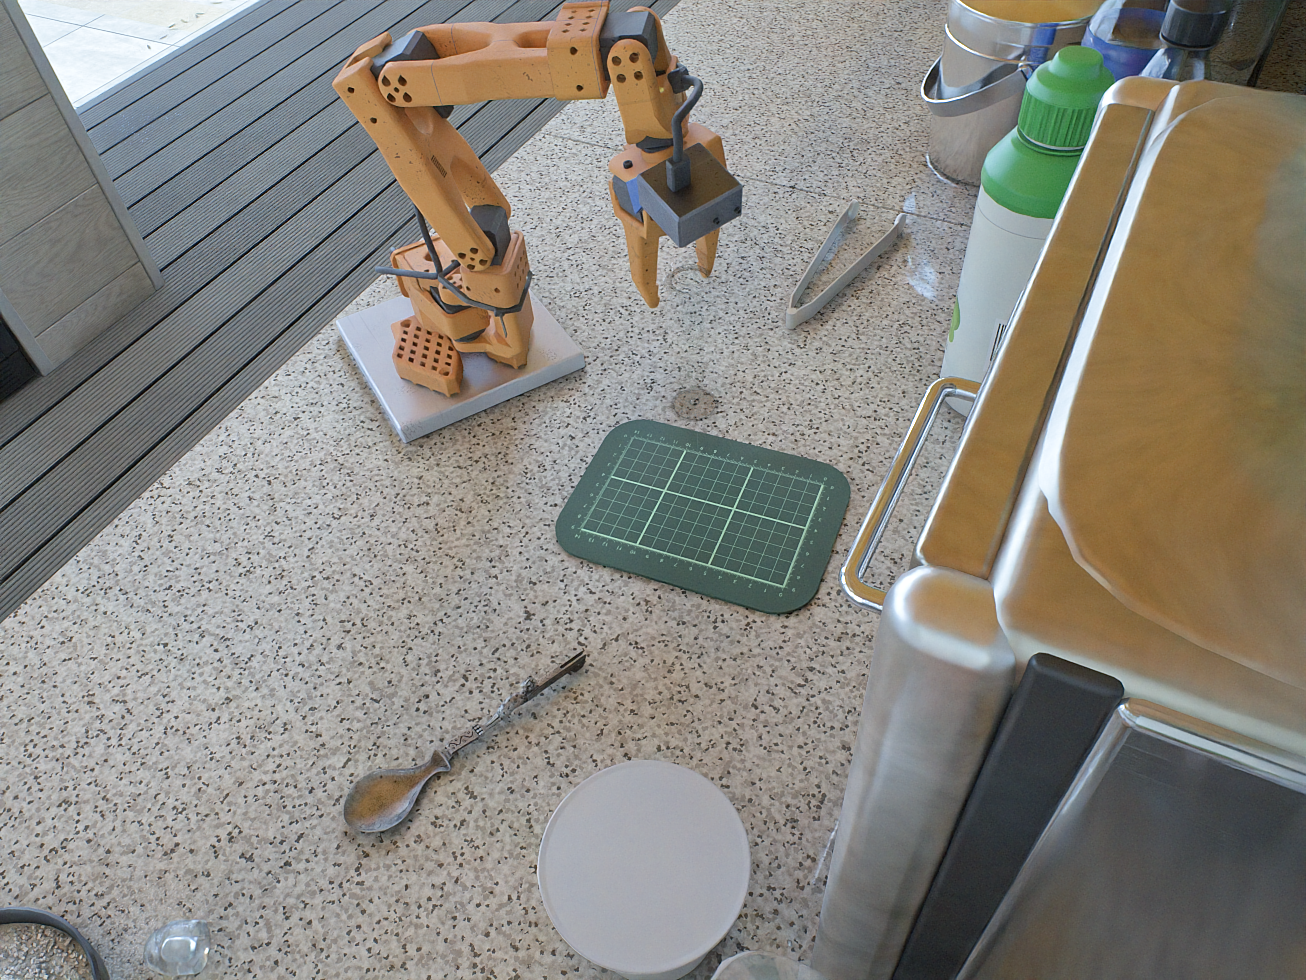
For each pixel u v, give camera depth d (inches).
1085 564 8.64
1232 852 8.73
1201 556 8.46
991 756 9.69
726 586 24.46
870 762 10.76
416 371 28.83
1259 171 12.08
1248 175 12.06
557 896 16.99
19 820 21.62
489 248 25.34
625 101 21.74
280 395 30.38
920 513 25.77
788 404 28.76
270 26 136.69
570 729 22.26
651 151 23.33
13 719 23.32
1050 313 11.41
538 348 30.11
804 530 25.48
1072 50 21.33
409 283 28.93
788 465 27.01
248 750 22.41
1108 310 10.77
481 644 23.91
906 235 33.89
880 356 29.89
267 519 27.03
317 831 21.04
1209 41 22.43
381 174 108.86
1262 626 8.02
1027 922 11.58
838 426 28.05
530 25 22.57
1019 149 22.49
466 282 26.29
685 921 16.59
